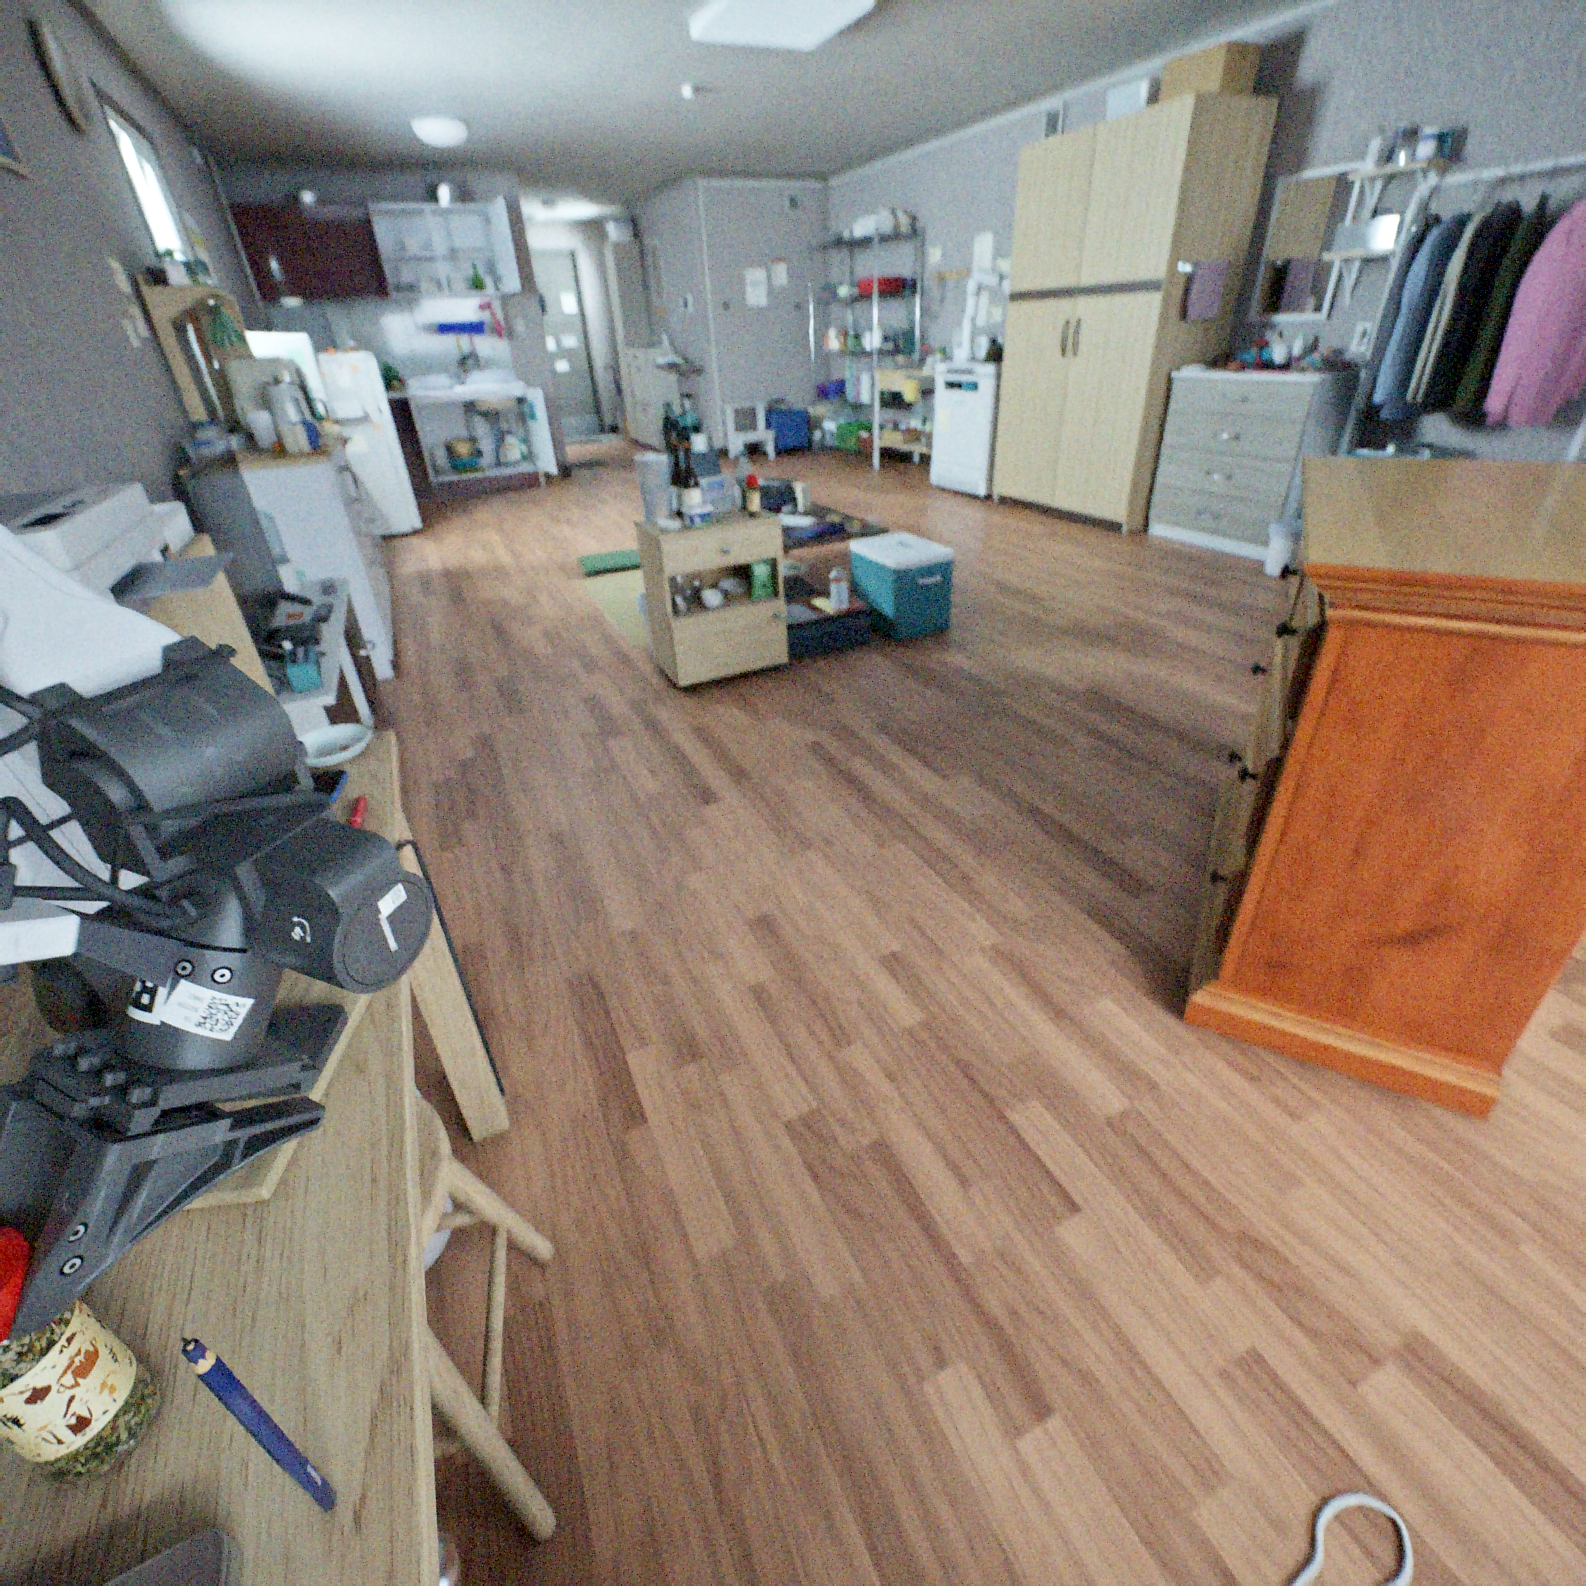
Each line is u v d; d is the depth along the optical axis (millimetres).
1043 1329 1013
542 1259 1109
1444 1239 1084
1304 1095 1290
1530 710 996
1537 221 2778
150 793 305
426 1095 1377
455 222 6230
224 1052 357
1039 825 2004
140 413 2410
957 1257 1096
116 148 2976
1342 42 3443
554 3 3219
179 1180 349
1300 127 3672
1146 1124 1259
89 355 2119
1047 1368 975
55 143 2314
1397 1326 996
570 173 6577
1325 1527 837
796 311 7679
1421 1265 1057
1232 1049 1376
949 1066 1375
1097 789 2140
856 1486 886
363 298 5990
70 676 310
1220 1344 988
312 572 2852
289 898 334
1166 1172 1187
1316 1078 1317
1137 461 4300
